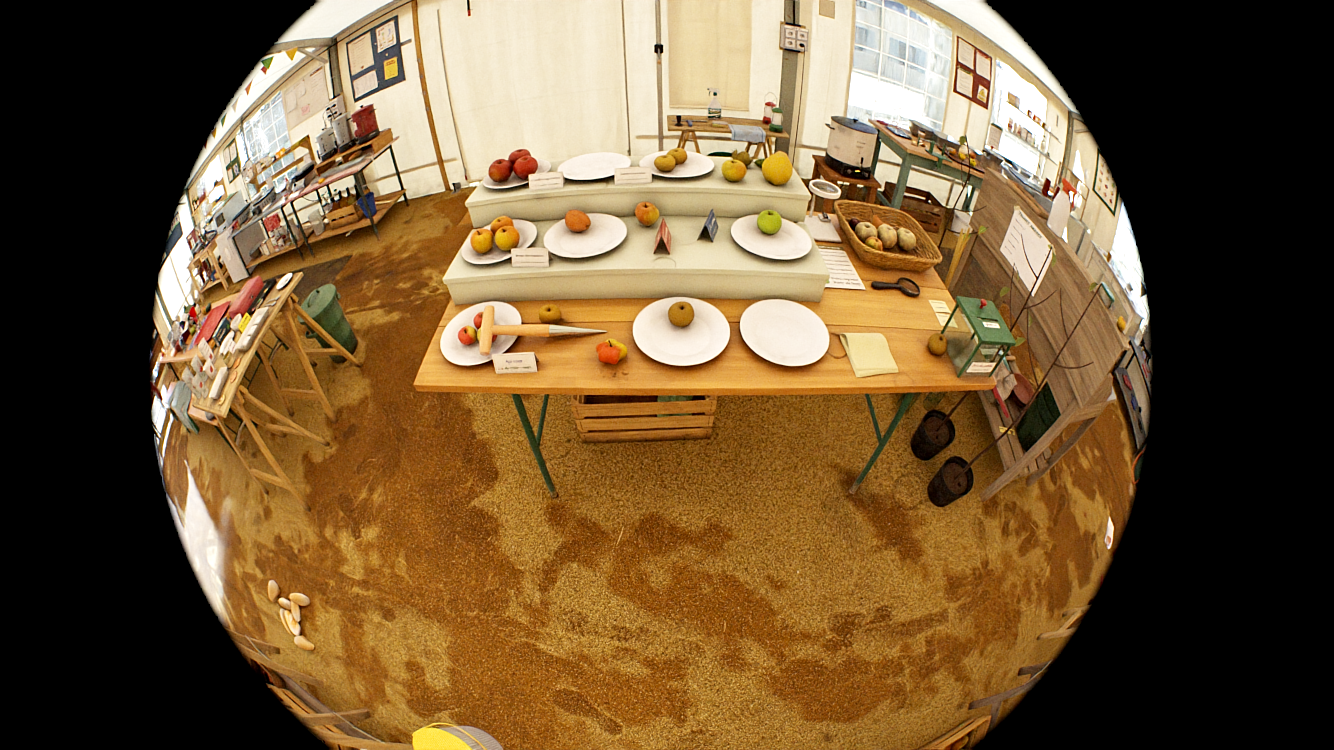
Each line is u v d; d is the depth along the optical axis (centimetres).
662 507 149.5
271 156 224.7
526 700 99.8
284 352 209.1
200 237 244.1
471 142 298.2
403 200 336.2
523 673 107.0
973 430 160.6
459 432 170.7
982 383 86.8
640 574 133.2
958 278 161.6
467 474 157.9
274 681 49.3
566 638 117.2
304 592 110.5
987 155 213.5
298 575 115.4
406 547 135.0
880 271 115.8
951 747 51.5
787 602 123.1
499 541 140.1
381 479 154.0
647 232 109.8
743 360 93.7
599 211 114.3
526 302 108.1
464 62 234.5
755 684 103.7
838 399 177.2
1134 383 141.7
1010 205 107.0
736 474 157.0
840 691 96.4
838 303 105.8
